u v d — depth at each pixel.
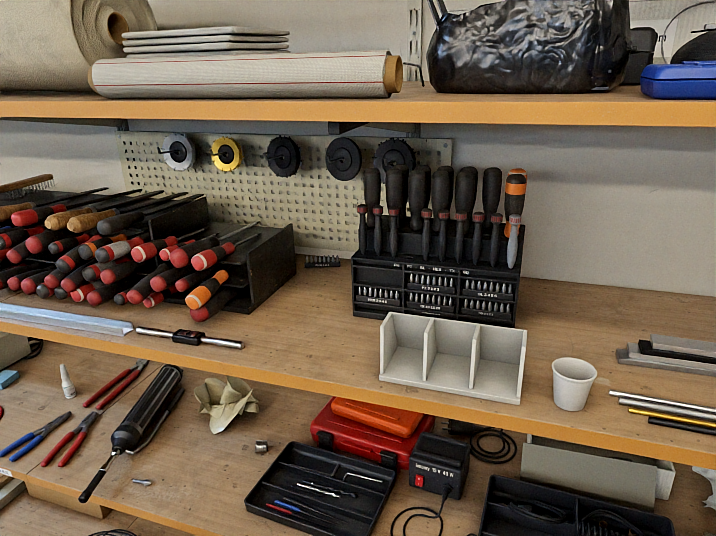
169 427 1.218
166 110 0.645
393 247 0.846
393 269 0.843
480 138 0.984
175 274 0.903
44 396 1.345
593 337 0.815
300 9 1.007
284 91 0.610
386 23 0.964
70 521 1.430
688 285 0.959
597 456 0.991
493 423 0.656
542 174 0.971
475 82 0.609
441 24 0.618
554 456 1.012
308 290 1.008
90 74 0.686
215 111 0.623
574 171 0.951
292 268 1.066
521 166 0.979
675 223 0.927
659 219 0.934
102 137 1.281
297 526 0.934
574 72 0.567
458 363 0.743
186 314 0.926
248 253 0.894
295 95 0.614
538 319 0.875
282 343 0.823
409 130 0.960
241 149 1.134
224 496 1.021
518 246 0.804
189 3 1.077
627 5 0.545
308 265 1.114
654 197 0.923
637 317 0.872
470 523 0.947
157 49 0.733
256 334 0.852
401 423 1.092
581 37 0.553
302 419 1.232
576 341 0.806
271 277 0.983
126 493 1.035
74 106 0.690
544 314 0.891
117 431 1.121
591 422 0.630
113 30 0.809
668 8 0.732
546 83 0.580
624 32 0.555
